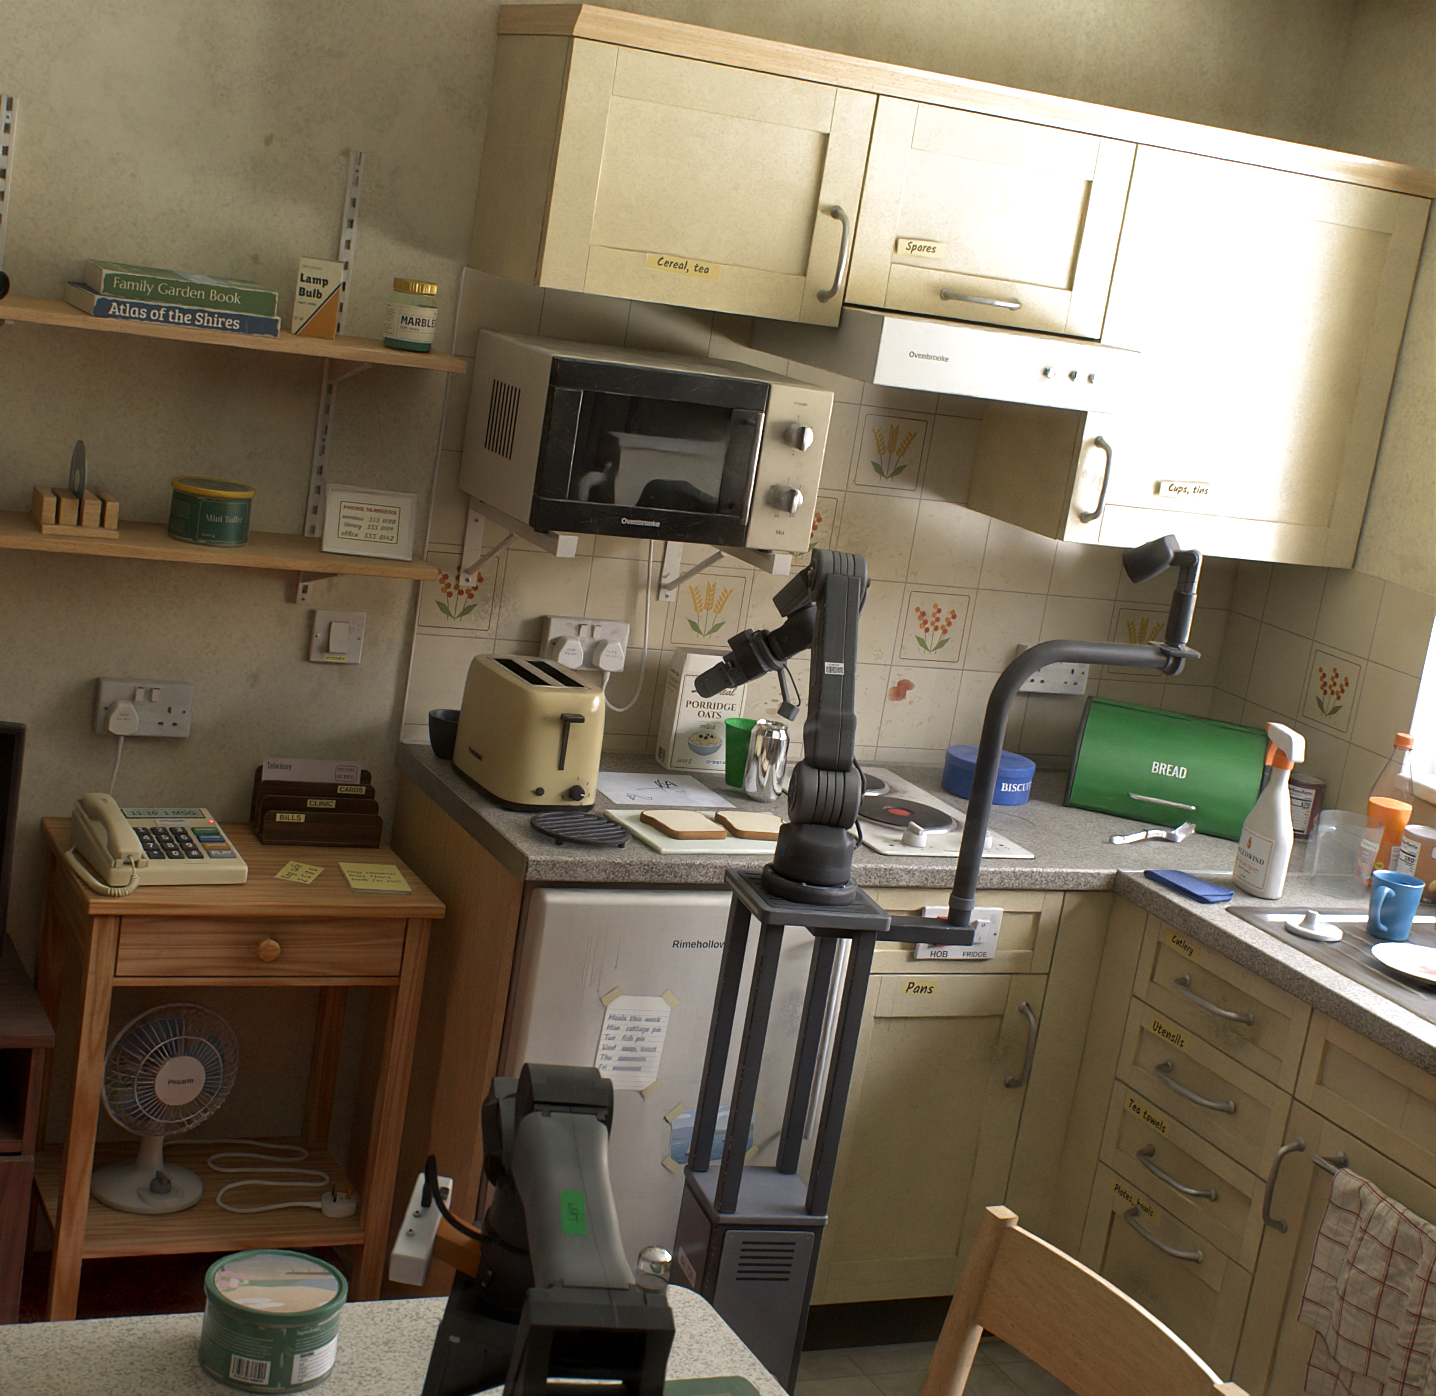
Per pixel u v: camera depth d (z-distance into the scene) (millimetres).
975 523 4244
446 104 3658
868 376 3594
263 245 3595
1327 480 4164
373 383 3722
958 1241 3893
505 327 3781
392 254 3682
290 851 3677
